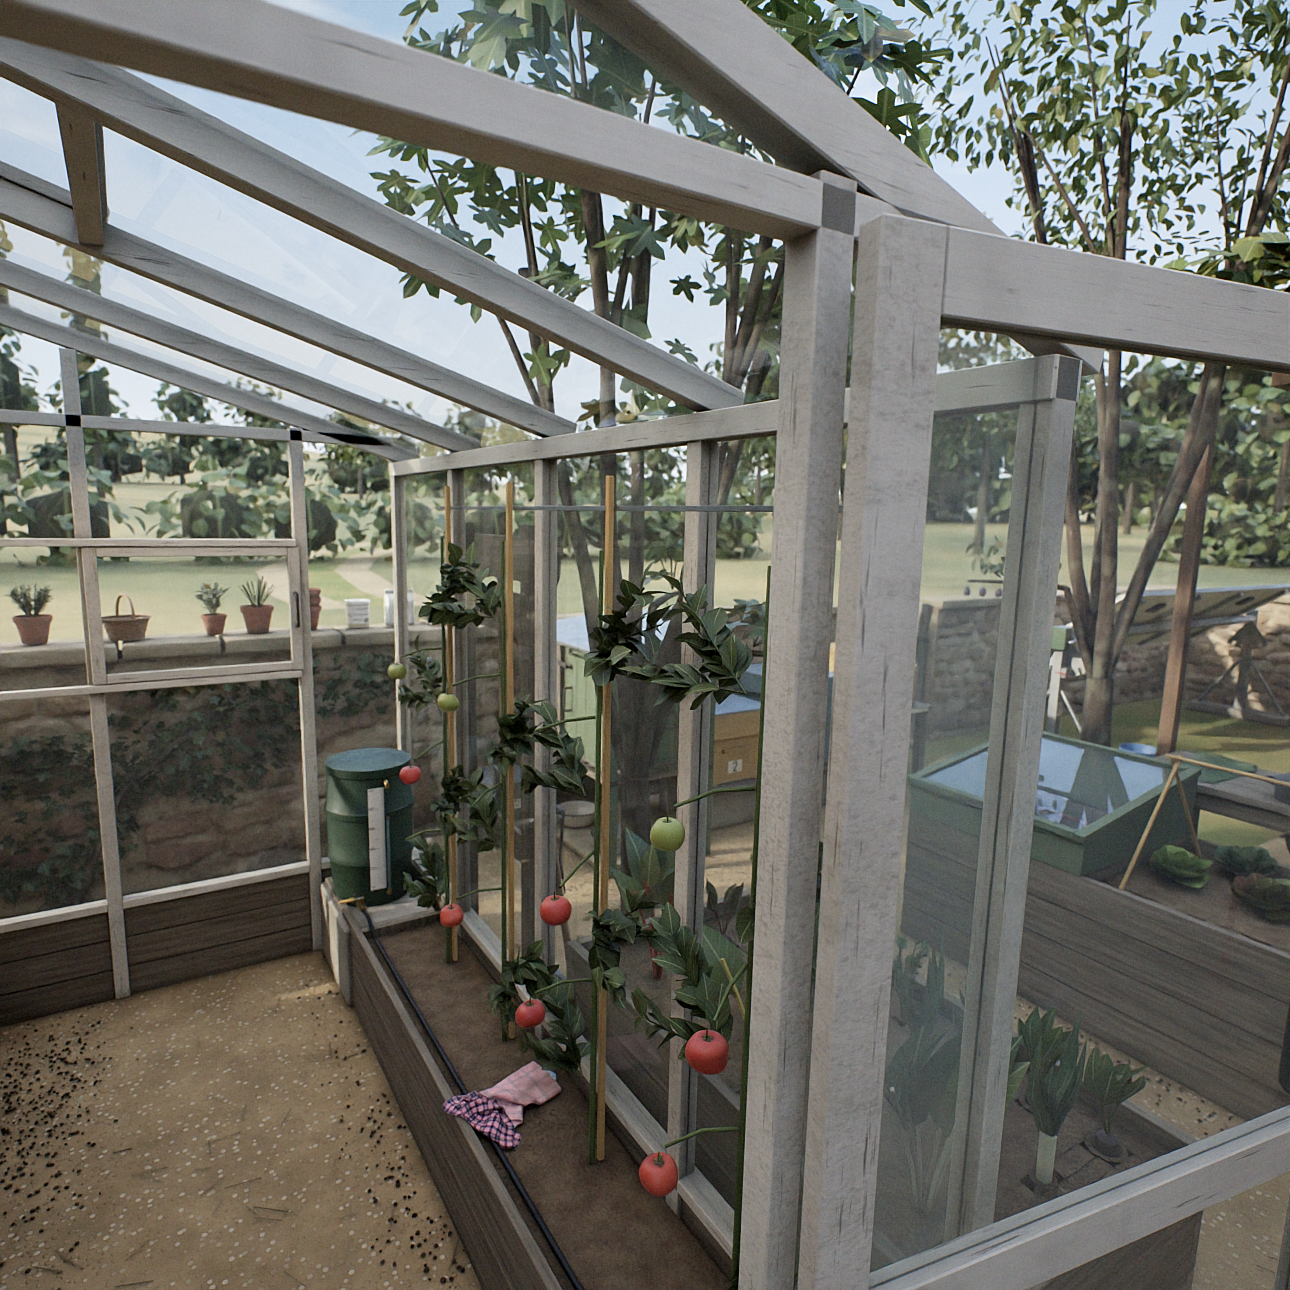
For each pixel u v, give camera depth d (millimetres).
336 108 519
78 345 2624
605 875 1781
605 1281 1595
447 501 2487
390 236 1165
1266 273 3337
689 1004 1467
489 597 2169
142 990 3004
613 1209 1766
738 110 677
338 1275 1910
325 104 514
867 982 769
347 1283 1891
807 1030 858
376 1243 1994
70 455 2654
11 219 1470
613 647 1583
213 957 3119
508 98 555
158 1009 2906
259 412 2927
